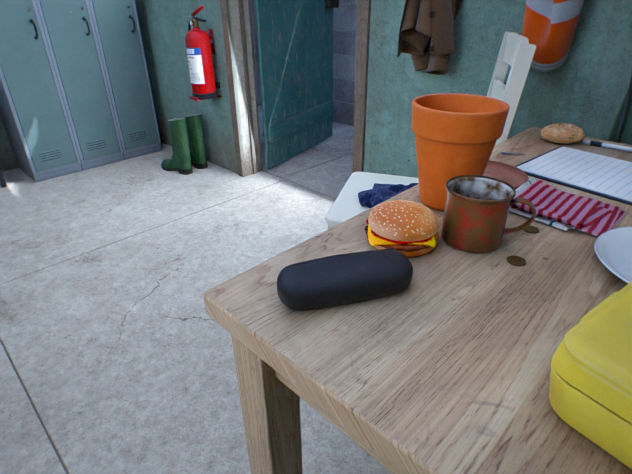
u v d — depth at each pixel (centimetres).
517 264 54.2
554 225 62.8
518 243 59.2
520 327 44.2
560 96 136.3
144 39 315.3
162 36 295.8
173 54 293.8
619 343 31.6
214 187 268.5
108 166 304.8
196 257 196.0
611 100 127.0
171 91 313.7
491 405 35.8
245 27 247.4
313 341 42.8
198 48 245.9
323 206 242.3
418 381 38.2
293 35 277.9
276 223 224.7
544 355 40.7
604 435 31.2
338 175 284.1
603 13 121.1
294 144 312.6
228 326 47.6
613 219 64.5
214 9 245.0
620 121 123.5
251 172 287.0
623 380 29.1
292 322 45.3
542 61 125.5
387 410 35.5
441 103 69.4
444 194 65.9
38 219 231.9
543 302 47.7
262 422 55.8
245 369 53.6
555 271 53.1
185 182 276.3
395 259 48.9
